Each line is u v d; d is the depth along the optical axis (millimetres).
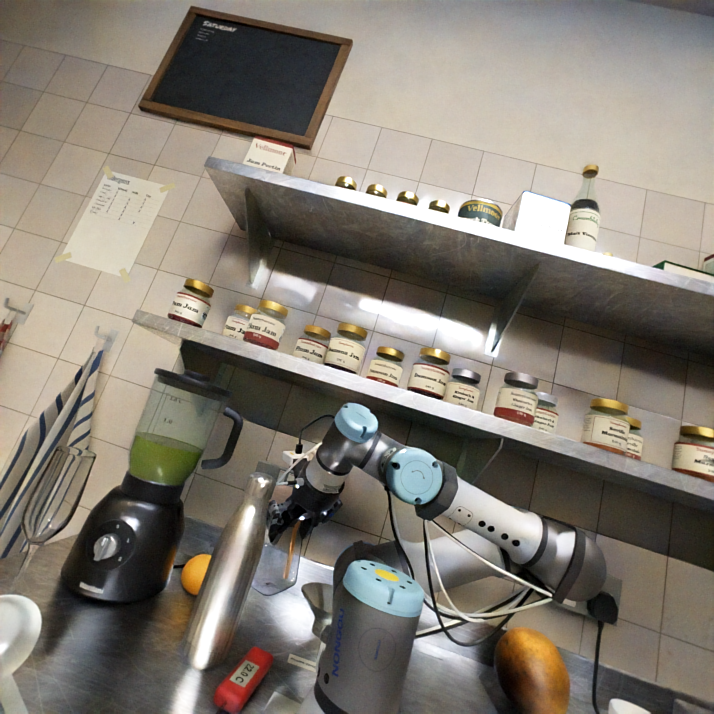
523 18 1221
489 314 986
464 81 1168
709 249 1010
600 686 772
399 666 384
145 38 1251
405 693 580
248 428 936
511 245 752
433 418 725
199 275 1038
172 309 785
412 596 399
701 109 1116
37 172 1137
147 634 557
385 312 996
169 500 673
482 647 795
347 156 1115
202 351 854
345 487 896
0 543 837
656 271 724
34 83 1220
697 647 798
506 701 681
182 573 699
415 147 1115
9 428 954
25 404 968
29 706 395
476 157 1101
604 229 1034
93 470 923
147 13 1278
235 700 465
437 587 518
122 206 1097
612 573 835
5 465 874
